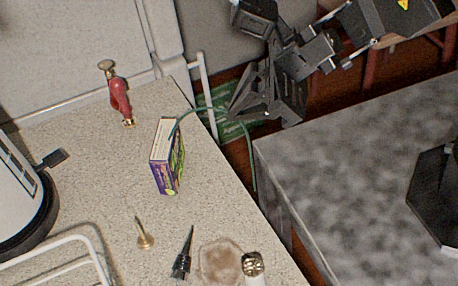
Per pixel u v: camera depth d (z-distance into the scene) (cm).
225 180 80.4
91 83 93.5
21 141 86.8
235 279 70.4
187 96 105.9
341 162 76.6
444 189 69.2
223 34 199.4
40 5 79.8
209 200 78.3
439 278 65.2
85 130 87.7
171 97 91.6
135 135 86.6
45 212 76.3
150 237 74.1
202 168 81.9
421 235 68.9
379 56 239.9
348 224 70.3
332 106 221.9
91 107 90.9
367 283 65.2
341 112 82.6
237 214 76.6
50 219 75.4
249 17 57.7
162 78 94.6
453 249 66.8
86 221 76.8
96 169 82.6
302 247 182.2
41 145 86.1
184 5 183.1
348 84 229.5
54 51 86.1
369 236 69.1
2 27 79.4
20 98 89.0
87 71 91.5
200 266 71.8
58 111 94.3
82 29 85.7
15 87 87.2
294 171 75.9
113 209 77.9
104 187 80.4
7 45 81.7
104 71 84.0
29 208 72.3
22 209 71.2
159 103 90.8
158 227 75.8
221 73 210.9
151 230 75.5
